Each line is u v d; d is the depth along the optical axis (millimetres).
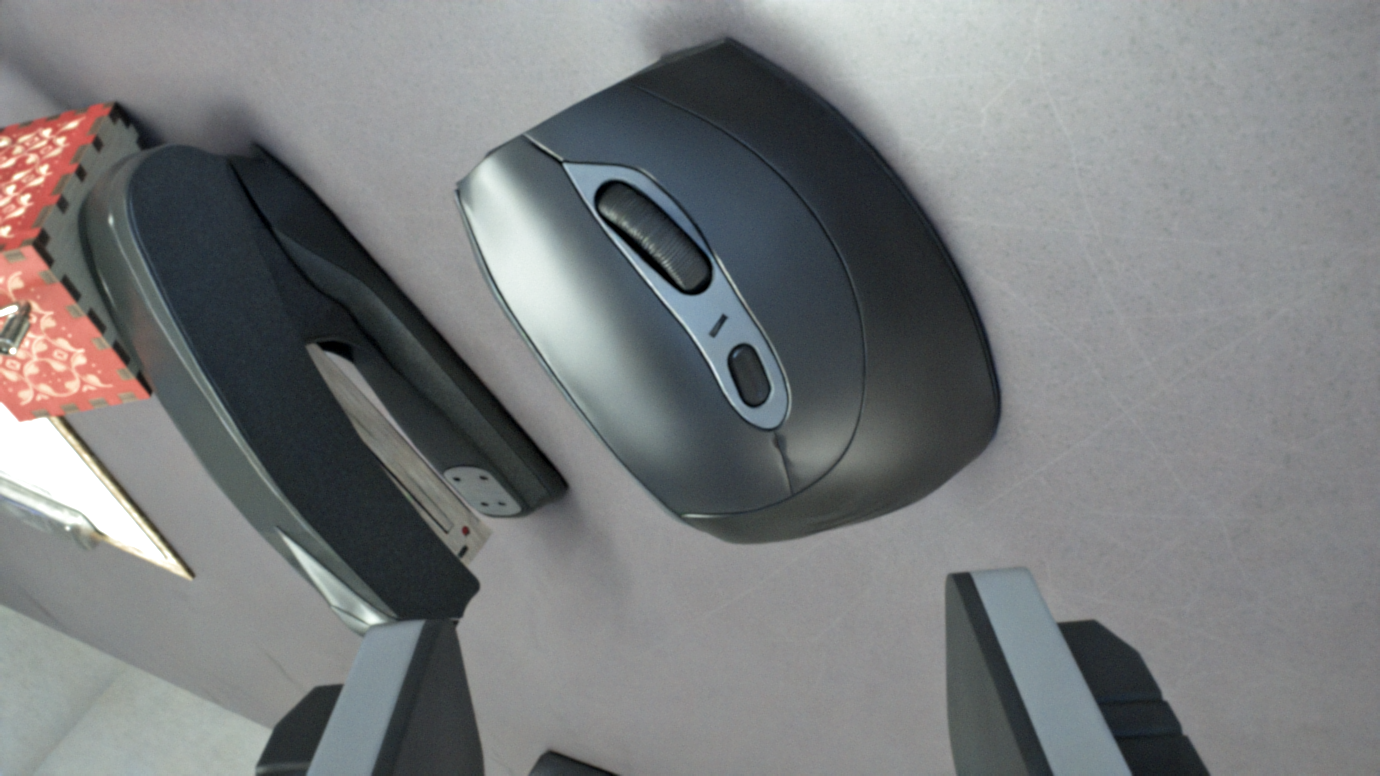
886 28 191
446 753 104
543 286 190
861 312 202
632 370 191
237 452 296
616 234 188
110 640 932
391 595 316
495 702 558
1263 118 171
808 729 406
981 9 180
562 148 187
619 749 520
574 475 354
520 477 349
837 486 212
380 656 102
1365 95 162
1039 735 85
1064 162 193
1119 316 210
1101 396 227
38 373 309
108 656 3152
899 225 209
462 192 191
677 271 187
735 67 202
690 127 191
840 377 203
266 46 274
